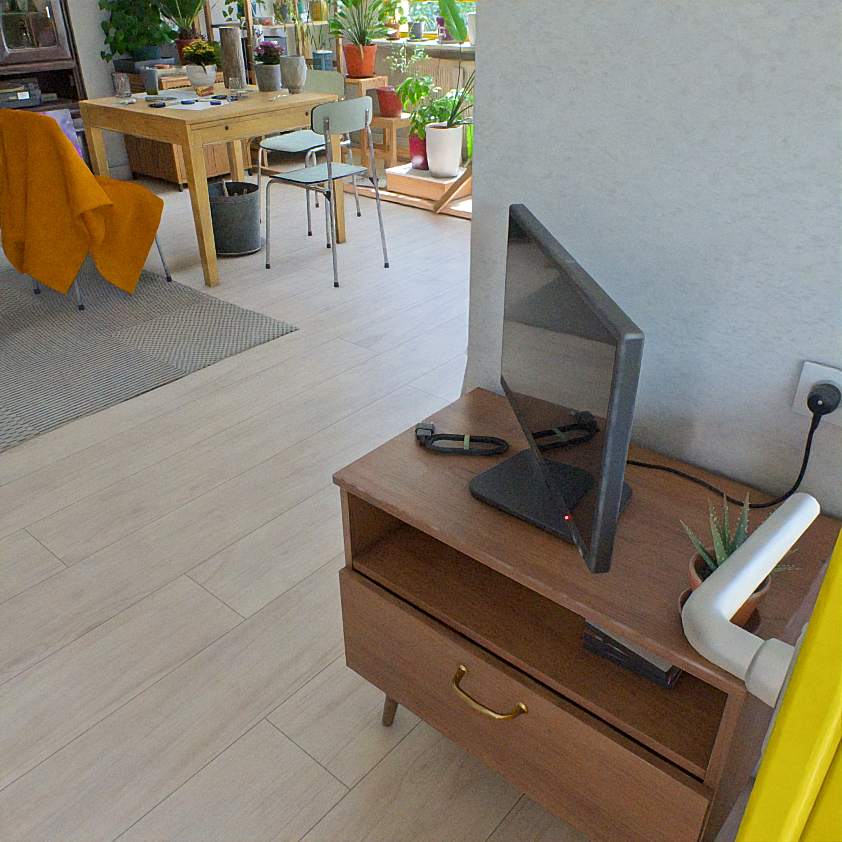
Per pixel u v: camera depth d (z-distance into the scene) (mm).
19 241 3409
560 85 1154
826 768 257
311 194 5146
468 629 1180
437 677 1252
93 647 1721
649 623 947
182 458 2382
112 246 3445
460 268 3849
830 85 928
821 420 1094
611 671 1105
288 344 3096
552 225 1258
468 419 1378
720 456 1222
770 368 1113
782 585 1001
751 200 1039
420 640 1242
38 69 4515
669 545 1073
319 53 5783
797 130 970
